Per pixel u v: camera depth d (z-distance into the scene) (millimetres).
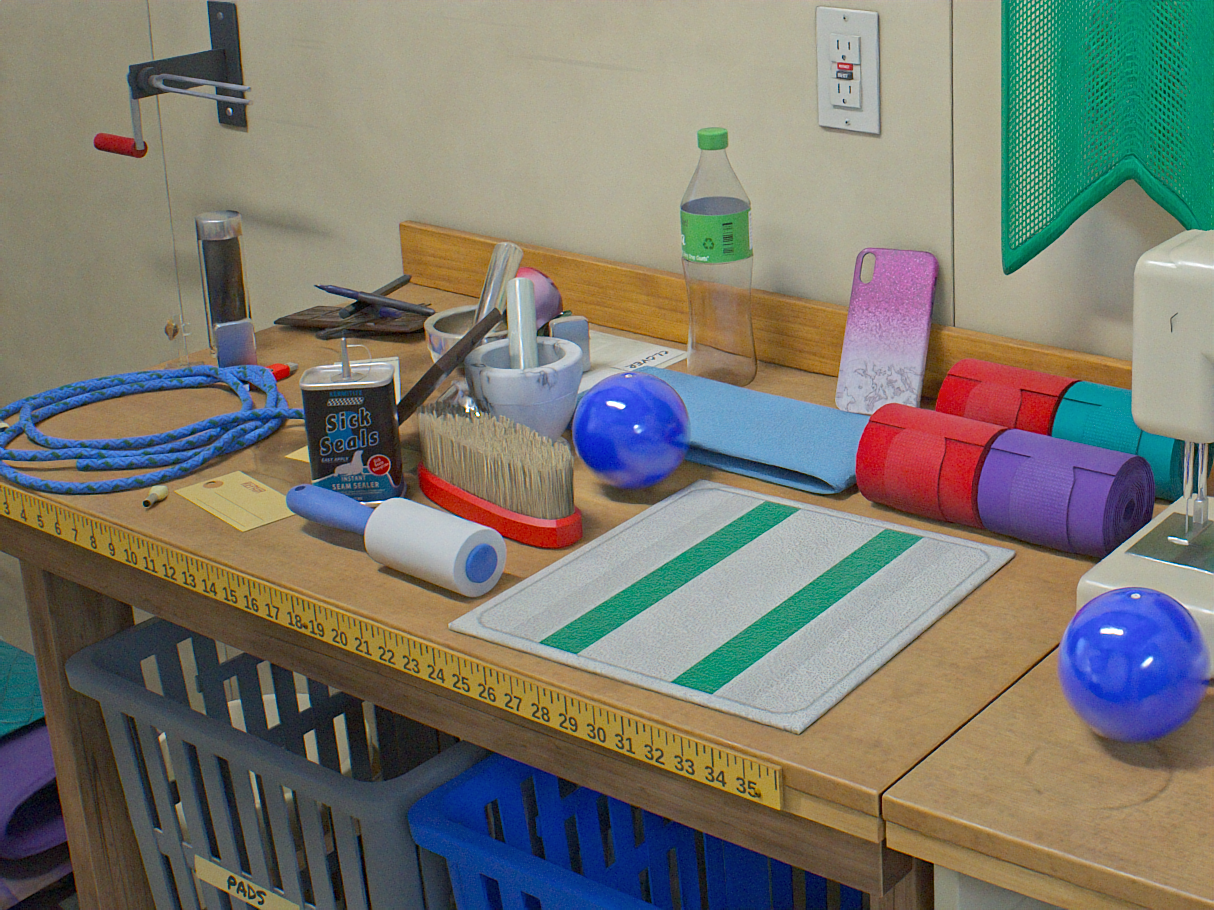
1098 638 1156
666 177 1913
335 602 1361
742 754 1180
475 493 1492
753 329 1875
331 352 1888
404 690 1391
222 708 1851
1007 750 1182
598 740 1241
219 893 1693
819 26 1771
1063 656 1173
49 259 2509
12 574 2751
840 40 1758
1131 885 1053
